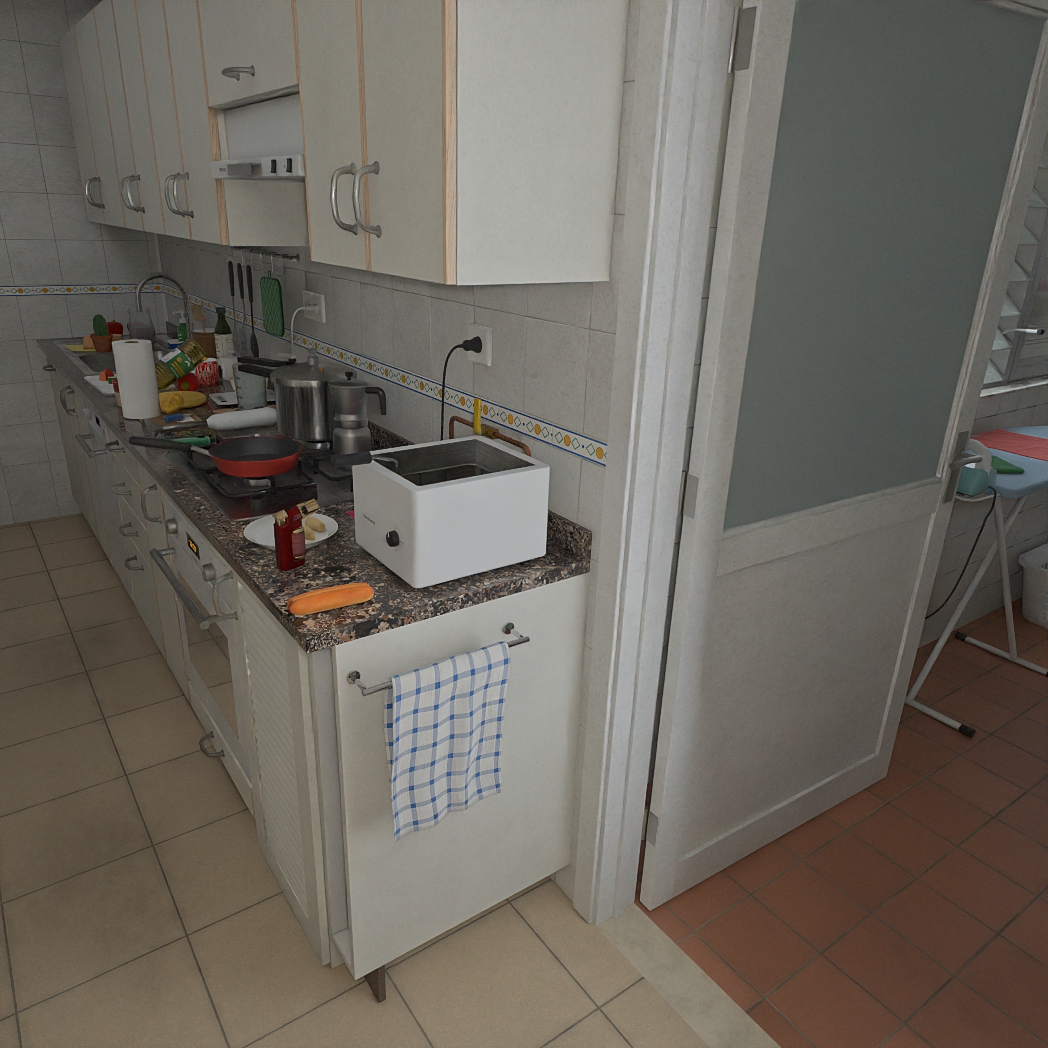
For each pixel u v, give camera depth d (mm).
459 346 1761
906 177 1576
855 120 1446
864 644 2085
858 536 1898
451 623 1462
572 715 1746
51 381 3930
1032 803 2325
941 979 1776
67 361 3369
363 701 1402
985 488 2190
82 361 3369
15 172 3603
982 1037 1654
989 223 1783
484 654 1445
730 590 1690
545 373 1626
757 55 1256
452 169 1183
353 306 2304
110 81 2749
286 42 1542
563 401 1596
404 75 1222
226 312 3301
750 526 1650
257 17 1632
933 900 1981
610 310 1436
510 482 1482
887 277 1646
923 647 3156
